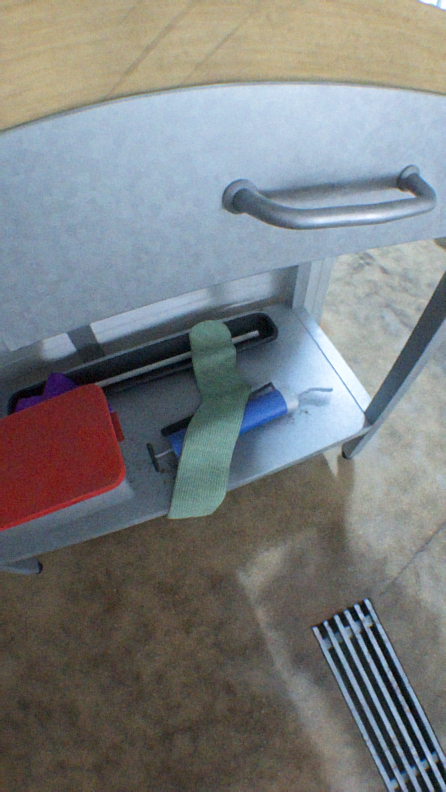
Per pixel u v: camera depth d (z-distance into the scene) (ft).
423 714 1.615
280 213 0.485
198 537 2.492
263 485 2.724
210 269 0.658
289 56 0.292
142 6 0.209
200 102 0.393
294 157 0.515
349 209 0.489
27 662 1.877
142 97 0.361
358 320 3.773
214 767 1.508
